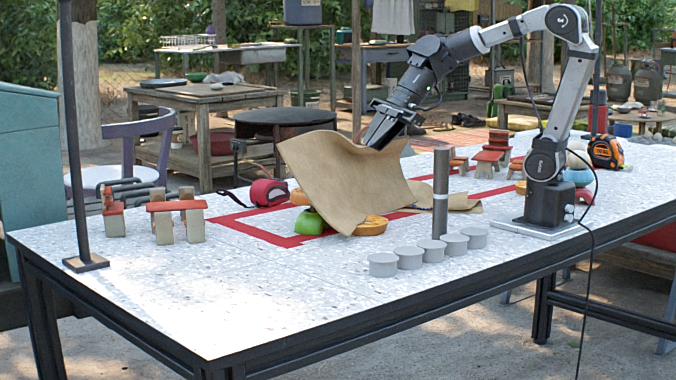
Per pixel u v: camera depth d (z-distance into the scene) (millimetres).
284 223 1511
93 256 1281
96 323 2870
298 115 4247
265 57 7135
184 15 11497
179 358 1016
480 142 6397
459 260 1292
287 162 1367
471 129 7038
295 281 1204
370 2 6169
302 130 4198
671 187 1768
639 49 17574
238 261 1295
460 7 5275
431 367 2531
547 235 1385
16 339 2700
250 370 1010
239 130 4481
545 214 1428
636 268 3148
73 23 6039
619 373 2427
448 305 1228
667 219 1682
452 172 1930
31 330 1493
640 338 2683
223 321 1053
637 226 1612
